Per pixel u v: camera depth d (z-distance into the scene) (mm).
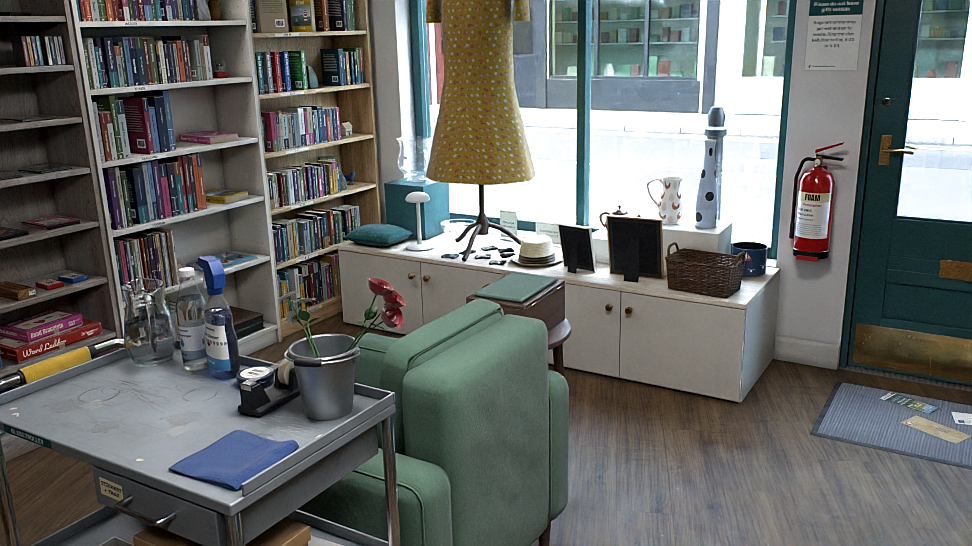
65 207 3587
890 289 3827
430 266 4305
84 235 3568
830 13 3612
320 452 1523
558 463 2499
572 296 3918
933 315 3763
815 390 3750
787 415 3522
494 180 4076
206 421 1643
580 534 2739
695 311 3623
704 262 3815
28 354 3328
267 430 1599
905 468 3096
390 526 1765
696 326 3638
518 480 2294
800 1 3662
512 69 4126
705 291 3619
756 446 3274
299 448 1528
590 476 3084
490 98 4056
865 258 3835
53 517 2916
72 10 3287
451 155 4134
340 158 5124
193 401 1732
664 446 3288
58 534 1889
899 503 2877
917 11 3499
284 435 1578
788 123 3811
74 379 1858
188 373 1874
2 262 3461
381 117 4979
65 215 3602
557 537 2726
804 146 3801
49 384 1824
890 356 3885
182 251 4213
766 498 2921
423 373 2000
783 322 4049
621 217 3796
